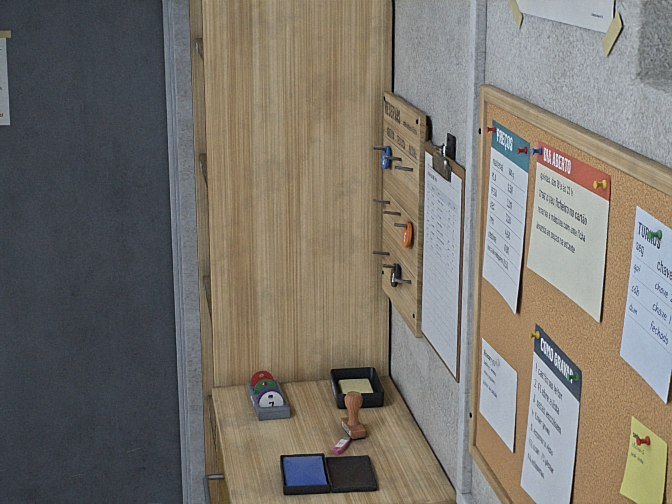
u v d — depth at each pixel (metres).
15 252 2.753
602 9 1.146
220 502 2.227
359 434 1.970
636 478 1.084
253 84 2.061
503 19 1.465
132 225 2.783
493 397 1.535
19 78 2.649
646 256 1.046
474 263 1.624
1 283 2.767
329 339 2.214
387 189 2.094
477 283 1.571
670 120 1.017
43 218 2.743
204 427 2.742
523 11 1.380
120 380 2.882
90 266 2.793
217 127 2.070
